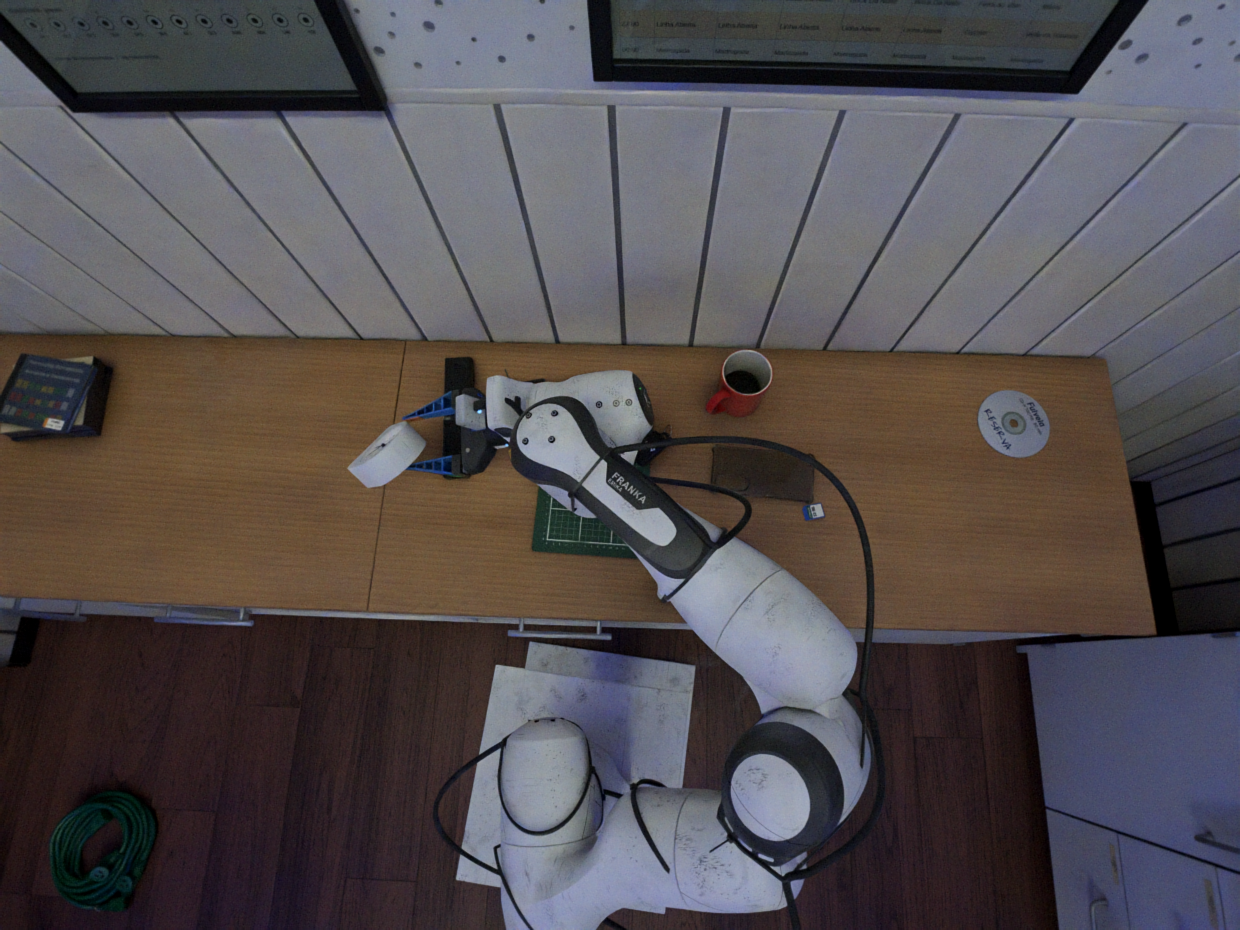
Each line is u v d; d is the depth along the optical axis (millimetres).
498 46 587
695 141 686
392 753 1679
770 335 1081
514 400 781
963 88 589
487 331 1110
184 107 636
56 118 673
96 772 1671
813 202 774
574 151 704
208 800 1650
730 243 850
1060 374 1091
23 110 662
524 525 1028
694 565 615
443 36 579
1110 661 1348
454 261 917
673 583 627
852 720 625
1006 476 1042
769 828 520
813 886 1581
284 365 1112
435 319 1066
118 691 1728
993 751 1662
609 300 993
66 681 1737
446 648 1752
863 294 953
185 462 1065
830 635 591
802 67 577
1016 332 1041
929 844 1604
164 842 1623
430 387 1097
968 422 1068
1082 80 574
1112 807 1322
